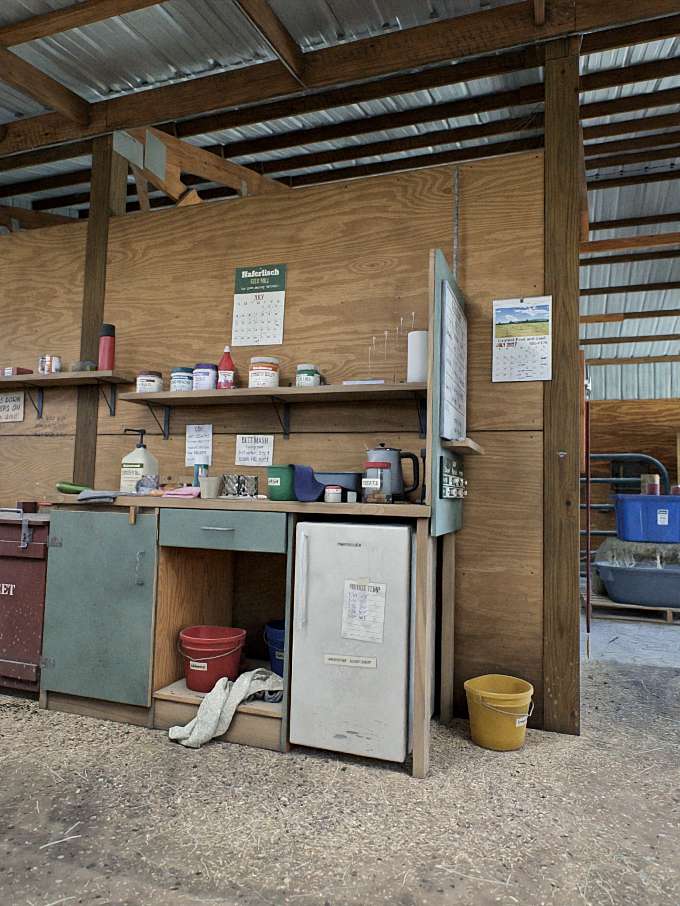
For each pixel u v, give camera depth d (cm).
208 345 312.8
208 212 319.0
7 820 170.8
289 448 293.2
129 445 324.5
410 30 284.7
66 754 214.0
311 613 218.7
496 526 258.4
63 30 282.2
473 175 273.2
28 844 159.7
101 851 157.4
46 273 353.3
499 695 224.2
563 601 247.3
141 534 243.9
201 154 429.8
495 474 260.1
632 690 304.3
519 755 223.4
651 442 912.4
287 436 293.5
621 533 543.3
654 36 303.5
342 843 163.5
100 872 148.8
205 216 319.5
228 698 229.3
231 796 187.7
